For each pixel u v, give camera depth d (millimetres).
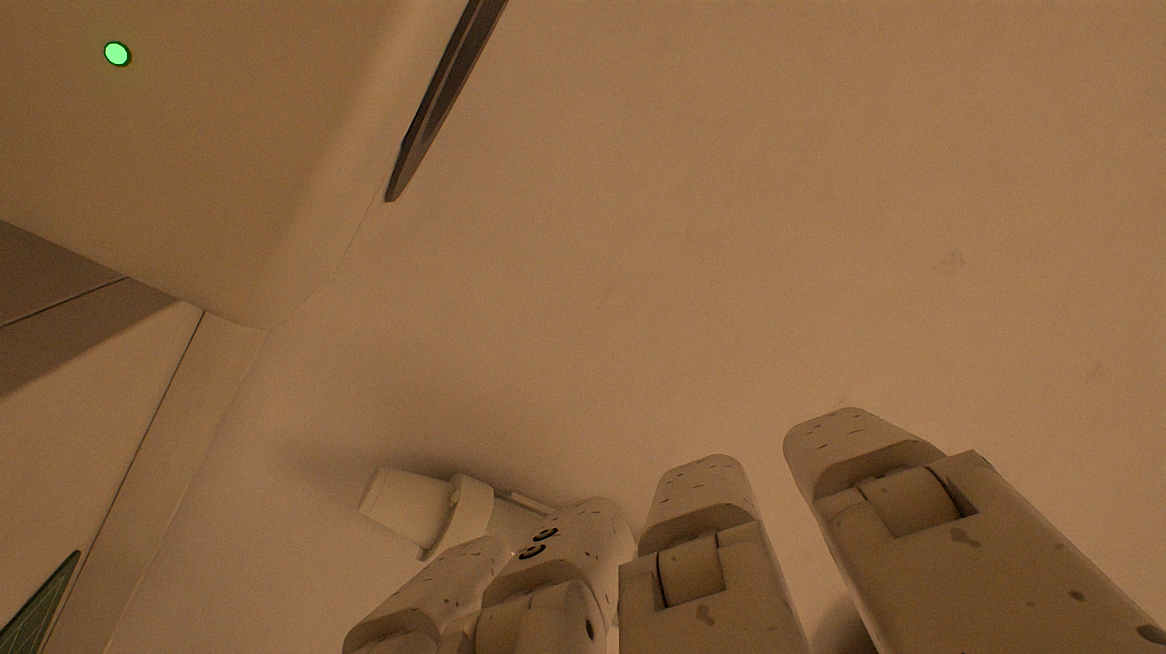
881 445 62
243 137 153
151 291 421
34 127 145
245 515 585
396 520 526
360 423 579
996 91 596
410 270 544
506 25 498
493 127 520
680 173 563
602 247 570
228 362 519
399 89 162
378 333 556
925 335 668
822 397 668
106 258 158
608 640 716
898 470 60
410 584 85
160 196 154
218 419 532
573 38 511
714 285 603
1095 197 655
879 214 613
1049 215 651
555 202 549
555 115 527
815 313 634
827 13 543
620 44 519
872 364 667
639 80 531
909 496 51
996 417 723
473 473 617
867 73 567
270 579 611
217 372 520
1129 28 602
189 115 150
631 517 669
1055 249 665
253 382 548
